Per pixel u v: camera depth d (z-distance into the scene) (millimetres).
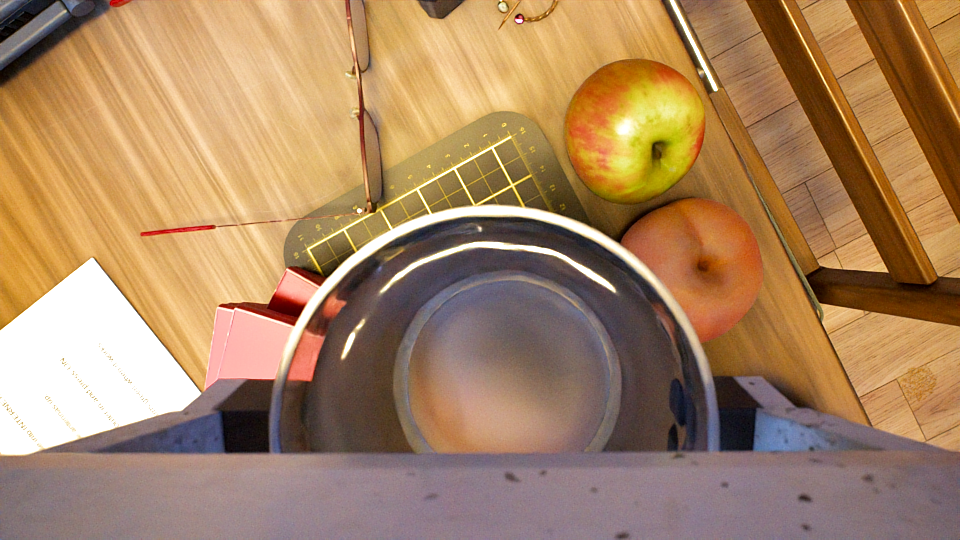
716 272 340
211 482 60
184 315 420
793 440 94
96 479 60
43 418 428
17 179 412
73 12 376
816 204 1140
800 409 99
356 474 61
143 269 417
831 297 686
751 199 403
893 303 591
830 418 94
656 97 331
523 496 57
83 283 417
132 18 398
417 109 401
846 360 1172
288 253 410
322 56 398
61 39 401
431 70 398
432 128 402
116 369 423
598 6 391
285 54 399
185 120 405
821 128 566
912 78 447
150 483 60
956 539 51
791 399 417
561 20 392
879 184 542
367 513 55
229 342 301
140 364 422
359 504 56
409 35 396
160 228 414
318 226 407
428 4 361
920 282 557
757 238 405
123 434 89
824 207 1141
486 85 398
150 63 401
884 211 550
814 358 414
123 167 409
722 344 414
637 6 390
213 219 412
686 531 52
